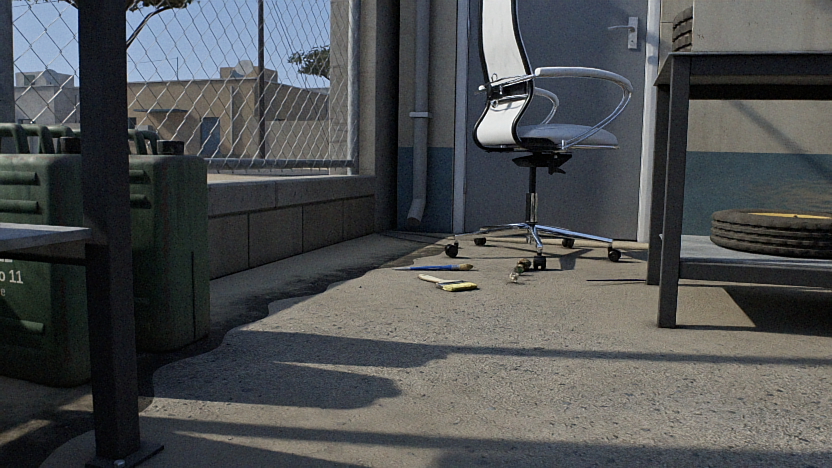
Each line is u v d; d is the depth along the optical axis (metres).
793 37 1.355
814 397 1.051
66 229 0.732
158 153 1.258
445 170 3.335
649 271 2.033
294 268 2.225
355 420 0.946
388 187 3.498
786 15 1.355
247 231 2.176
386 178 3.460
